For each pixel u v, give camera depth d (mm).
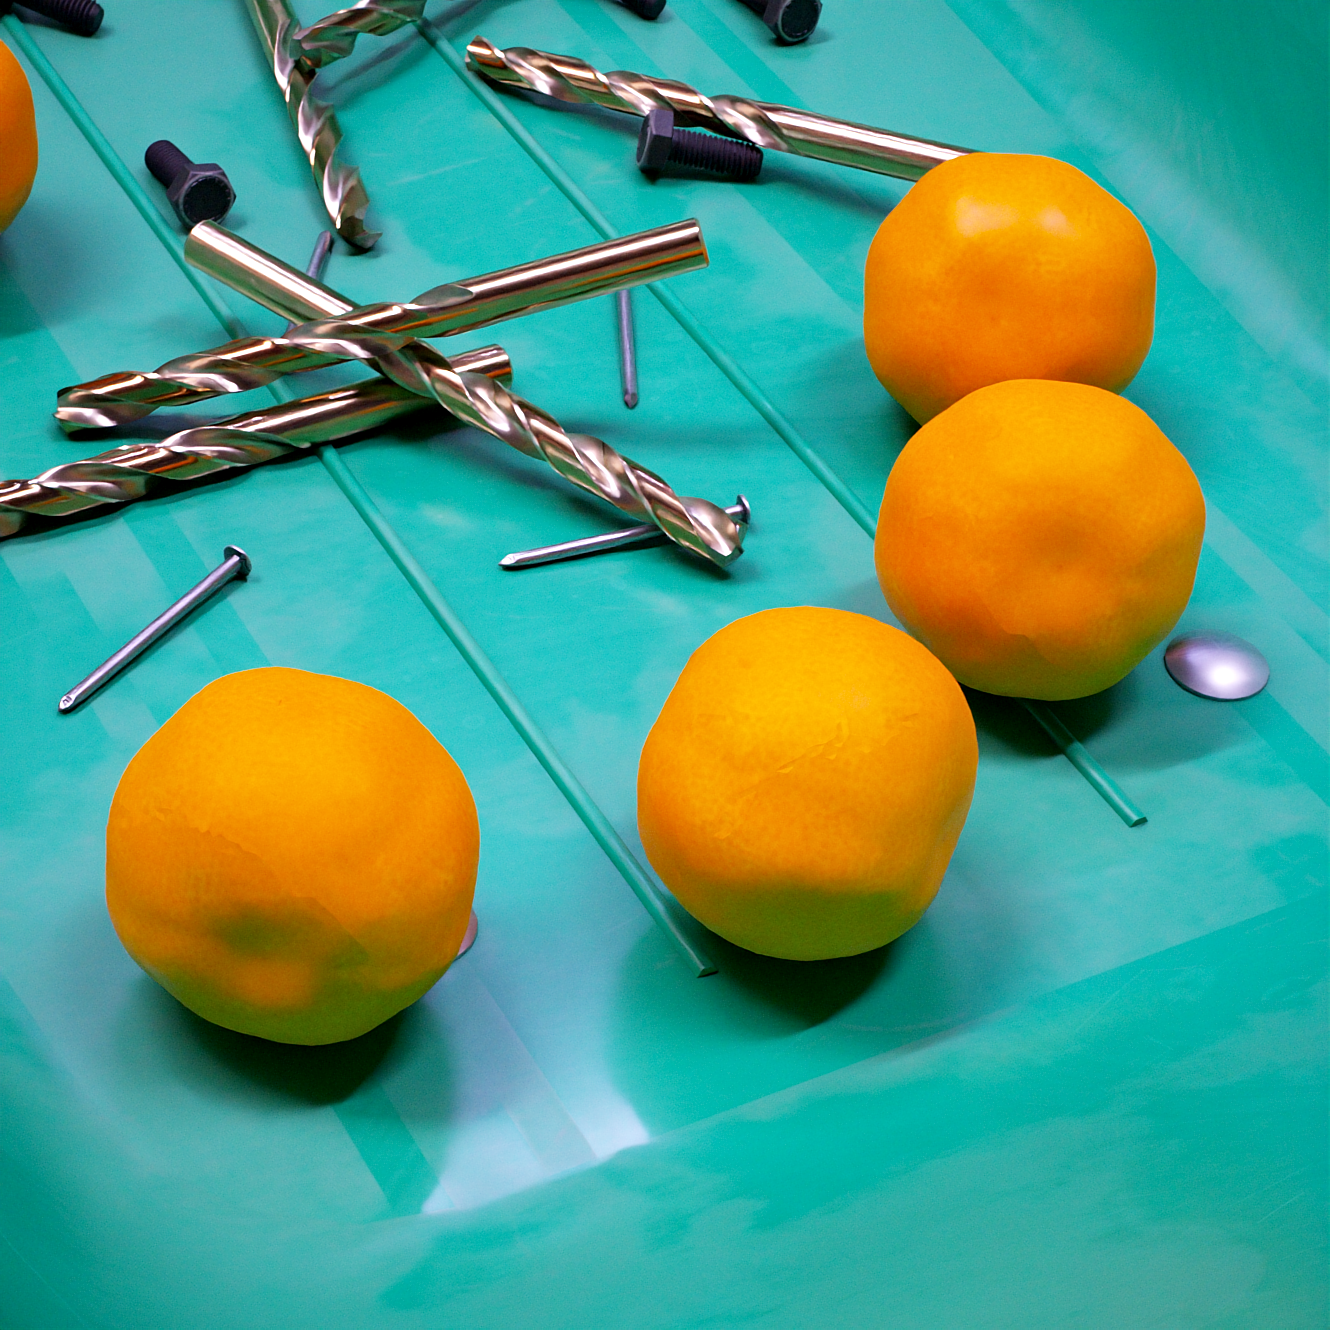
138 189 693
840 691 508
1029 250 618
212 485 622
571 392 656
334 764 484
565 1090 515
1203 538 579
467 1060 518
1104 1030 529
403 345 628
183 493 619
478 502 626
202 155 709
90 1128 498
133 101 722
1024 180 624
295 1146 501
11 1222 454
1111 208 628
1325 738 597
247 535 612
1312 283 696
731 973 538
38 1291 437
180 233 685
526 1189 498
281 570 605
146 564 603
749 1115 513
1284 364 686
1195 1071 509
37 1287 438
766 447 648
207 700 495
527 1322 462
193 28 748
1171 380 679
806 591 615
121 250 678
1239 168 720
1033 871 563
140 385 624
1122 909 558
